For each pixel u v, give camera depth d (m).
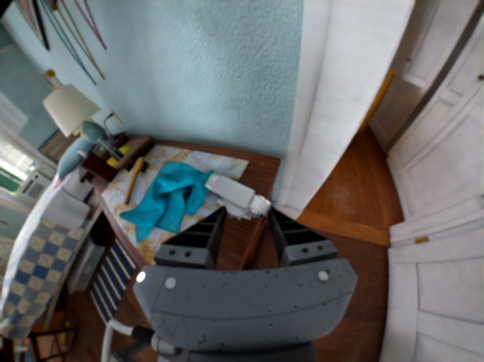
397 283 0.364
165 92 0.232
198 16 0.088
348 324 0.360
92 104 0.272
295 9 0.067
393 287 0.376
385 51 0.058
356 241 0.627
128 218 0.154
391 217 0.660
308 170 0.286
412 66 0.449
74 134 0.769
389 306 0.334
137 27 0.090
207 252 0.069
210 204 0.202
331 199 0.825
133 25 0.085
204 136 0.344
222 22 0.095
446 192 0.298
